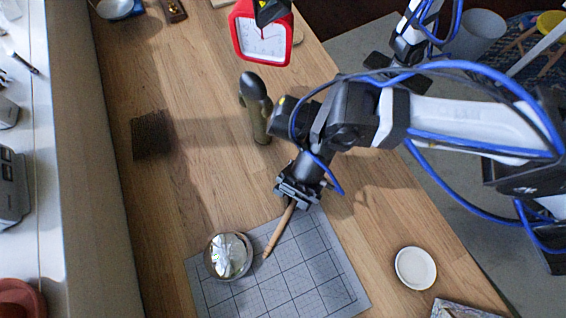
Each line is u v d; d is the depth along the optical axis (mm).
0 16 491
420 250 479
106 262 420
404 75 277
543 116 226
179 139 604
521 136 271
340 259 487
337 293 463
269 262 487
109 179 531
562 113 283
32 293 272
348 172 562
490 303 455
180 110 638
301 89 659
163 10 794
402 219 518
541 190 324
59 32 551
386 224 515
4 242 316
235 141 599
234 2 798
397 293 464
